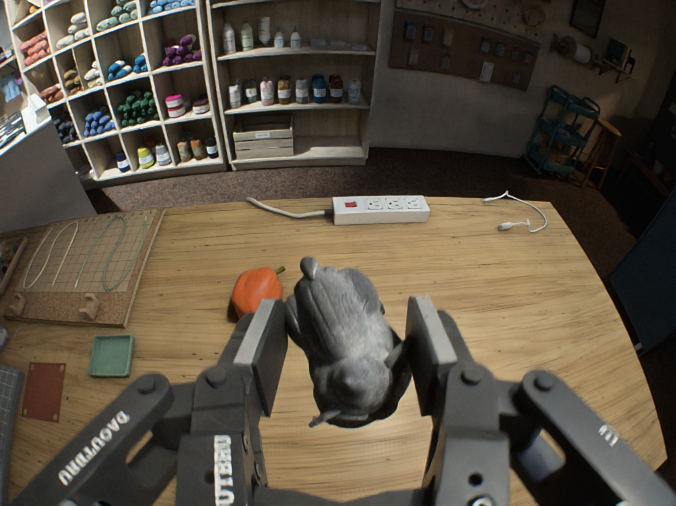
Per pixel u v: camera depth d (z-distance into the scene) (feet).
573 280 1.823
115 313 1.475
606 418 1.151
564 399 0.171
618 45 4.220
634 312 3.811
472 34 5.062
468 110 6.683
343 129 6.969
